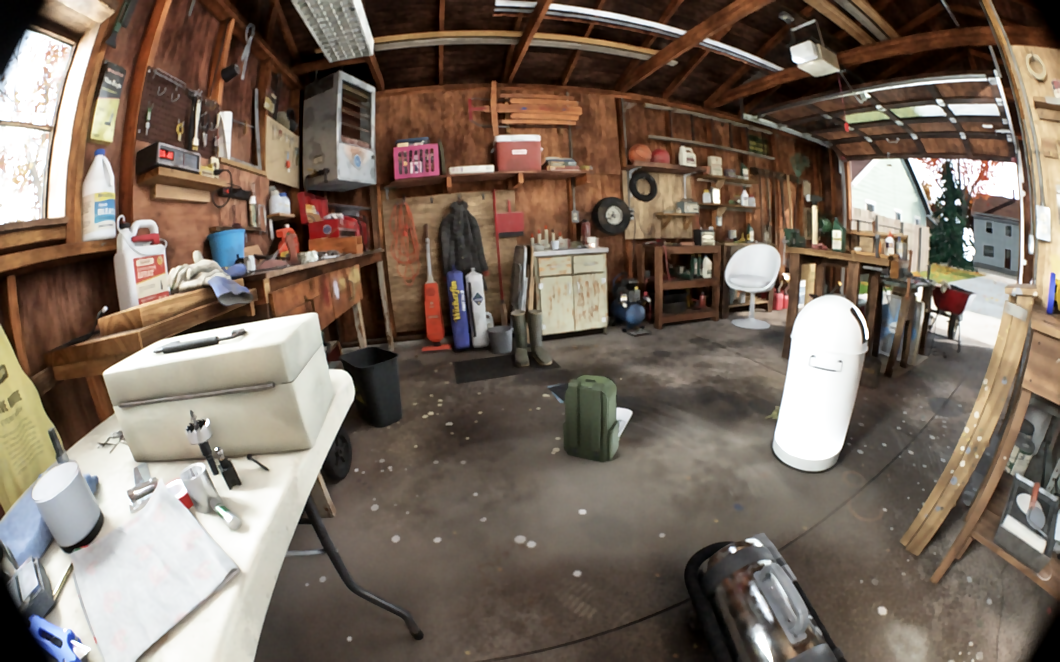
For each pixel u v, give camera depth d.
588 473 1.438
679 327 3.472
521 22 2.321
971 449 0.476
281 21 1.545
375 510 1.217
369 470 1.473
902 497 0.853
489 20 2.251
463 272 3.175
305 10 1.197
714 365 2.456
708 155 3.768
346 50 1.790
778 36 2.229
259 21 1.301
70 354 0.312
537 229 3.495
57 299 0.352
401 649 0.659
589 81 3.223
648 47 2.603
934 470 0.889
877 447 1.197
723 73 3.011
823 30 1.533
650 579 0.883
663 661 0.608
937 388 1.498
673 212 3.562
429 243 3.099
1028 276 1.228
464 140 3.027
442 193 3.188
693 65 2.830
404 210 3.038
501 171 2.893
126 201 0.628
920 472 0.924
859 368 1.056
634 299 3.341
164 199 0.814
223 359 0.310
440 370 2.706
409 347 3.321
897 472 0.992
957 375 1.560
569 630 0.742
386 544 1.048
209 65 0.976
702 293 3.655
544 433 1.777
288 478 0.313
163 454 0.287
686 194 3.700
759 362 2.421
